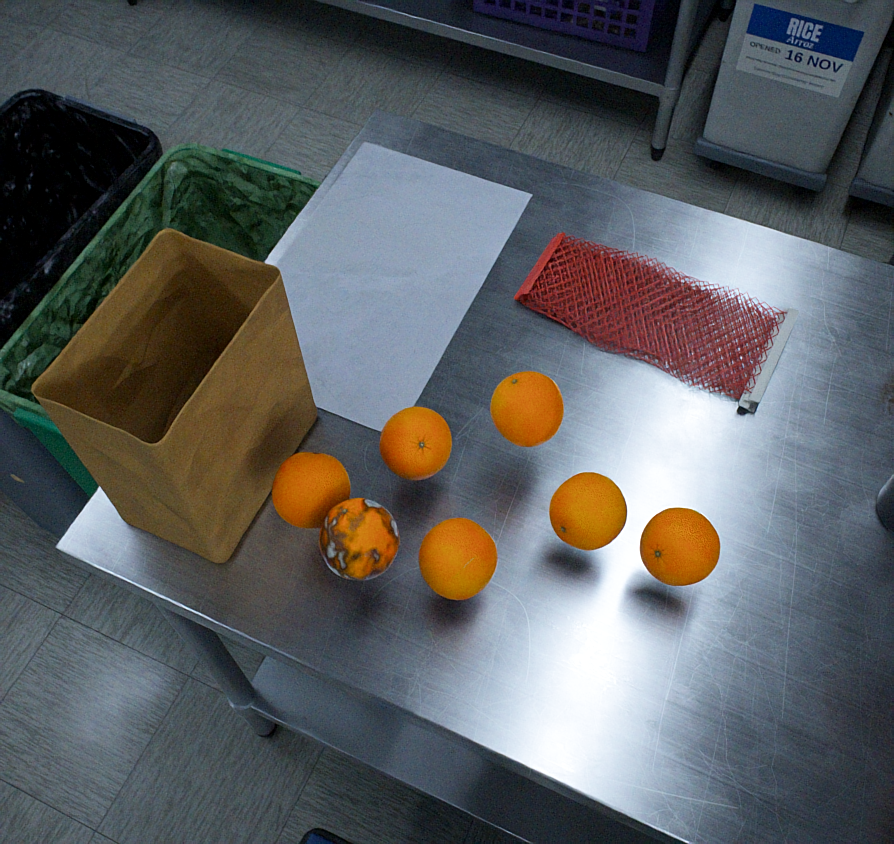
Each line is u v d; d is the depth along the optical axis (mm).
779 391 1092
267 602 963
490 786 1482
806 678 915
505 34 2475
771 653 928
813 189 2339
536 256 1207
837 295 1167
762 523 1003
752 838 840
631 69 2394
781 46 2089
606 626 945
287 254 1211
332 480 893
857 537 993
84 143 1634
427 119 2658
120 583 998
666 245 1214
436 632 944
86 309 1423
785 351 1122
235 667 1436
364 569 859
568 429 1069
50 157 1687
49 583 1929
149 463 817
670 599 960
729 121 2304
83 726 1775
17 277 1720
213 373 819
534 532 1001
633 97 2696
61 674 1828
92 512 1021
